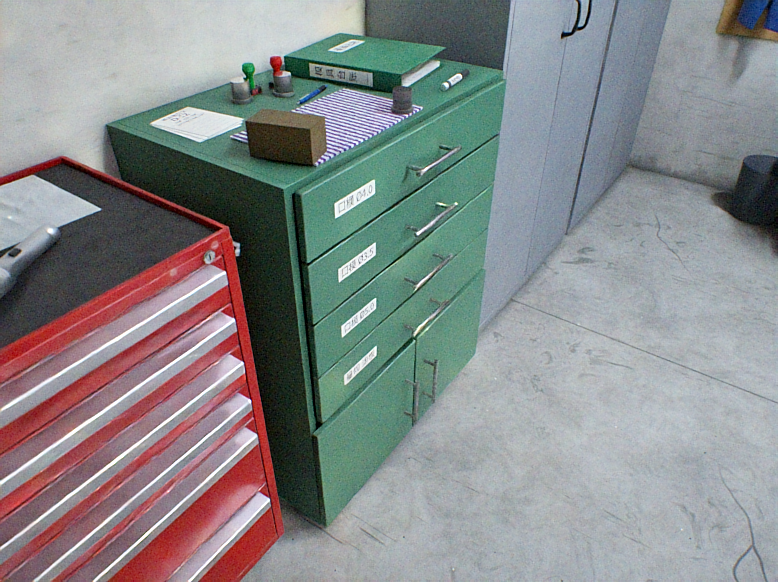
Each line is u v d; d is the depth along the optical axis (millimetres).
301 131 971
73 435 752
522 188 1983
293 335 1138
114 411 794
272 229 1010
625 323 2234
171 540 1050
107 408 783
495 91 1424
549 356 2083
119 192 1012
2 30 962
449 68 1484
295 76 1420
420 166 1246
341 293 1160
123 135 1143
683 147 3158
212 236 879
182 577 1087
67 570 869
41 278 806
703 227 2822
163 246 874
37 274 813
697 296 2376
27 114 1038
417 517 1572
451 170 1375
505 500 1615
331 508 1477
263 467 1228
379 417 1529
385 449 1641
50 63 1040
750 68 2813
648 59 2850
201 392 932
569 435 1799
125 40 1138
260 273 1099
